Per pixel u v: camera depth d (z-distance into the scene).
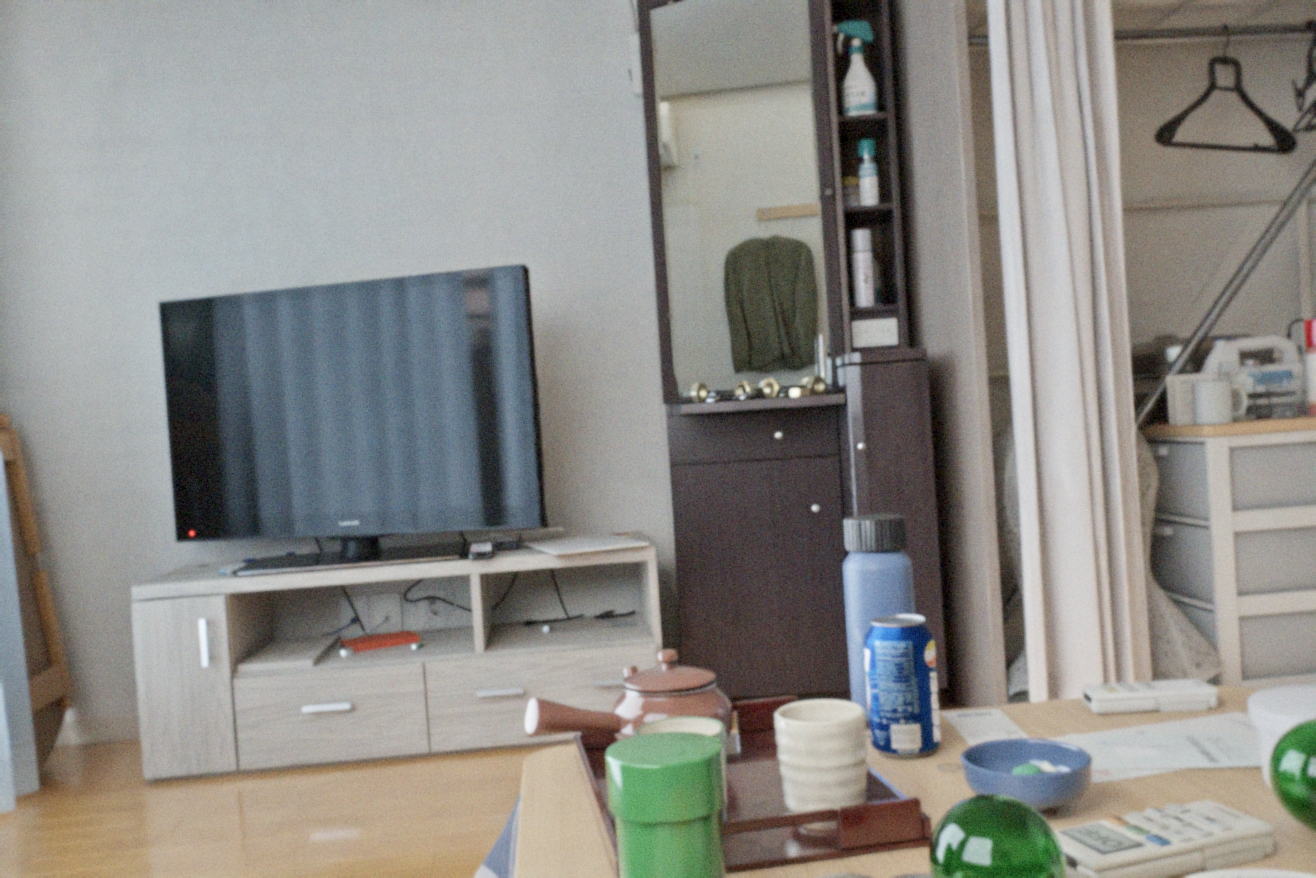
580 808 0.983
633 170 3.005
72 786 2.527
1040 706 1.204
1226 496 2.559
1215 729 1.082
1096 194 2.319
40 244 2.864
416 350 2.612
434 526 2.617
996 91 2.336
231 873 1.956
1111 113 2.352
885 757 1.067
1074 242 2.315
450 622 2.974
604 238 3.000
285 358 2.699
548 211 2.985
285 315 2.695
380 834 2.096
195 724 2.511
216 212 2.904
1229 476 2.559
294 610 2.935
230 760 2.519
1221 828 0.784
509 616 2.989
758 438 2.749
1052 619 2.409
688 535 2.761
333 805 2.278
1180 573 2.716
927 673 1.052
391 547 2.807
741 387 2.680
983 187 3.097
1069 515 2.307
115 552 2.891
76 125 2.869
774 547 2.754
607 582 3.012
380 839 2.071
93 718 2.889
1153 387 2.905
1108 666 2.315
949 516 2.671
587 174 2.993
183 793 2.422
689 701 1.028
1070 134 2.333
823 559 2.750
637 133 3.005
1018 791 0.869
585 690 2.593
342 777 2.460
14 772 2.406
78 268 2.874
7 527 2.418
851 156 2.961
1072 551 2.307
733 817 0.919
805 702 0.931
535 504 2.552
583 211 2.994
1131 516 2.408
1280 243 3.181
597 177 2.996
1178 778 0.959
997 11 2.329
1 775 2.303
